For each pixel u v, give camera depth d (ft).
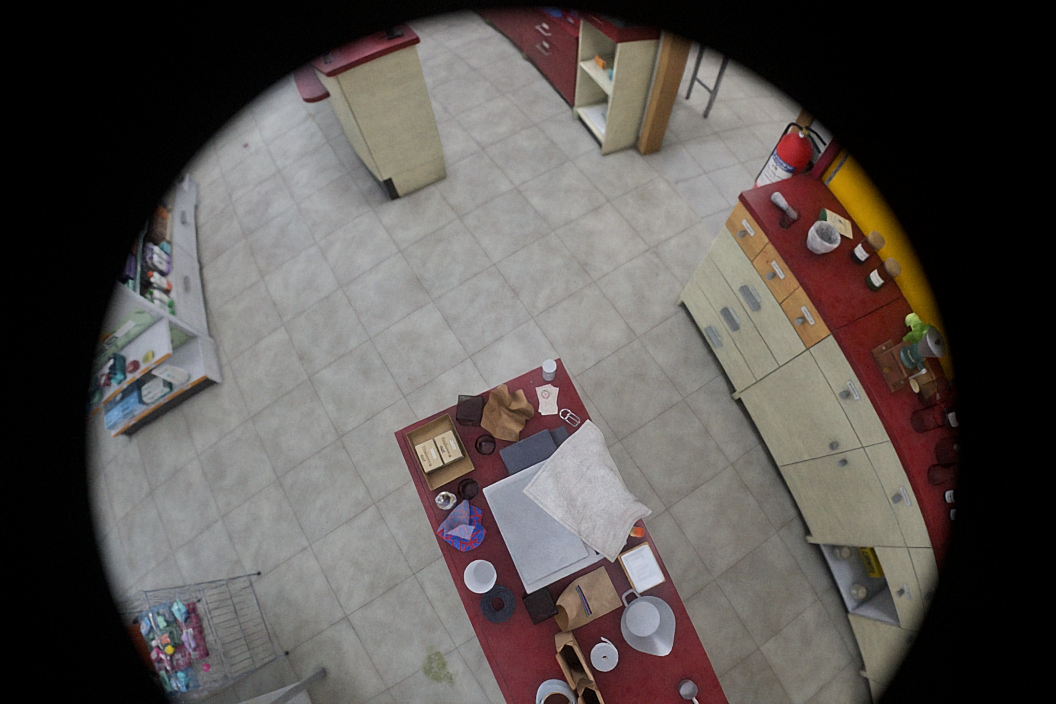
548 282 7.581
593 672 3.508
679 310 7.363
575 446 3.785
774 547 6.482
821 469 5.380
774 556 6.454
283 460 7.139
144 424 7.373
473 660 6.360
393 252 7.869
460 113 8.578
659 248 7.635
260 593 6.692
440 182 8.170
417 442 3.973
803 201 4.441
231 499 7.042
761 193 4.475
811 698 5.947
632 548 3.588
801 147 4.232
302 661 6.443
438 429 3.989
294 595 6.667
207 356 7.263
